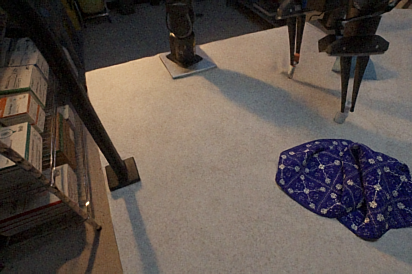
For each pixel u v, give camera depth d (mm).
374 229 369
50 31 234
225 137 531
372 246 372
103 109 599
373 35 464
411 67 710
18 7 217
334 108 592
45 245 1113
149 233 391
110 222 1188
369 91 639
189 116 578
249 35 862
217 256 367
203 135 536
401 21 911
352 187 403
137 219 408
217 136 533
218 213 413
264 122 561
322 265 354
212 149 508
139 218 409
